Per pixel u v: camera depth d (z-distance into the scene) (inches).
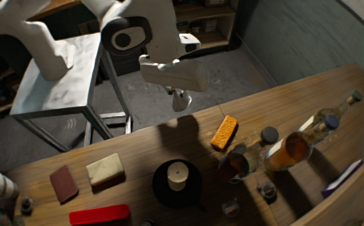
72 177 19.60
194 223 18.18
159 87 72.37
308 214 8.69
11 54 43.49
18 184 18.52
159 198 18.12
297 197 19.52
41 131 31.24
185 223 18.16
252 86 74.58
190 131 23.71
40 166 20.14
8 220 15.82
